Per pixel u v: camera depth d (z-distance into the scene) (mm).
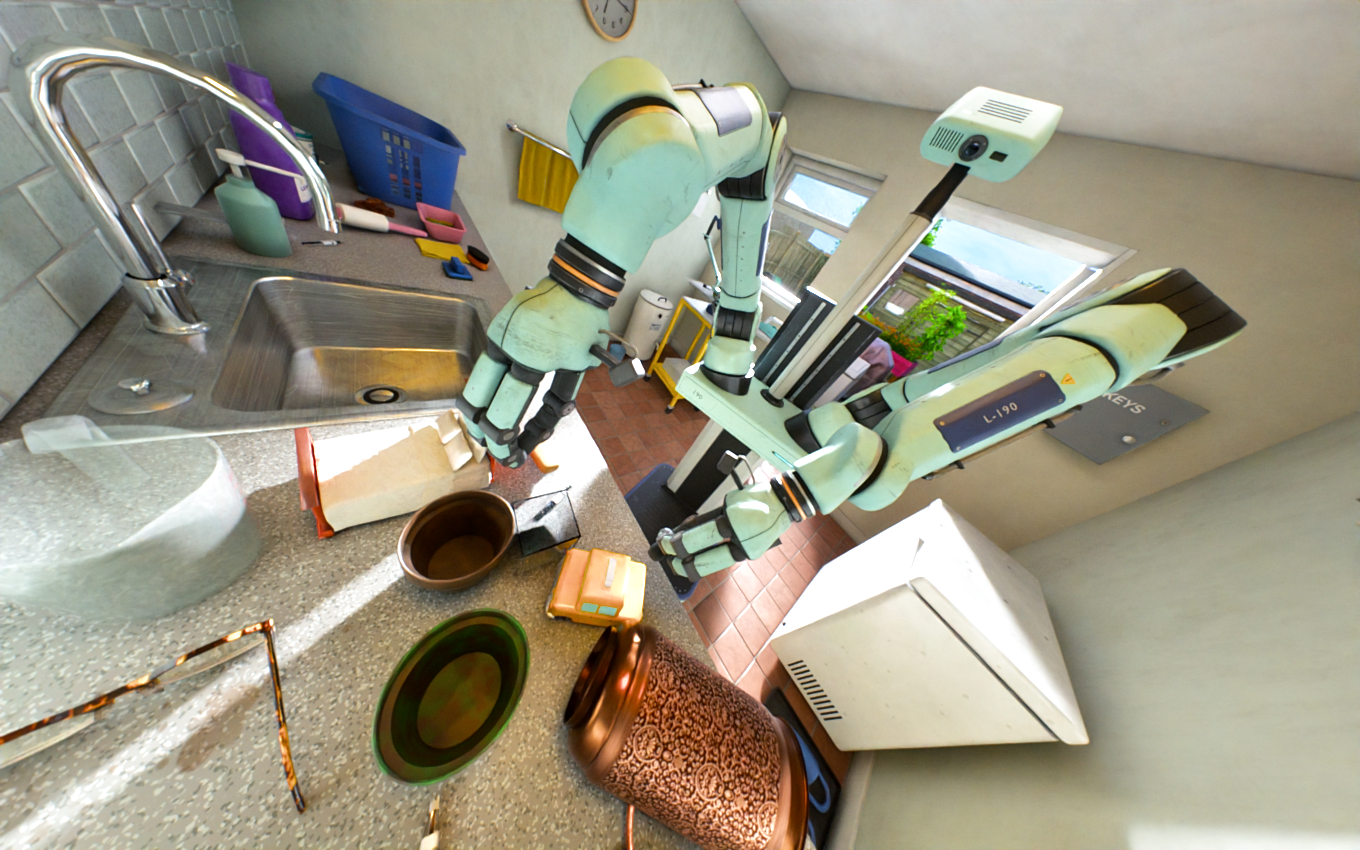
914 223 619
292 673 264
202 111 719
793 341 918
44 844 182
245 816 212
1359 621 616
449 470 400
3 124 332
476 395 232
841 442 333
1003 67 1212
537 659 339
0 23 342
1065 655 954
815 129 2110
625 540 493
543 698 318
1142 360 265
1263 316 1075
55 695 215
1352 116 823
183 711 231
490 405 243
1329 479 871
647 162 173
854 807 984
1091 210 1315
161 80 592
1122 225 1263
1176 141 1125
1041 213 1417
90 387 348
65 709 213
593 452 607
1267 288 1065
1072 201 1349
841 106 1978
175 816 203
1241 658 685
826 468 319
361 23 1116
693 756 253
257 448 375
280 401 570
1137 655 825
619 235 200
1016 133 475
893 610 933
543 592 390
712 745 261
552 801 272
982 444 294
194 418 368
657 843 279
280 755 234
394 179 1269
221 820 208
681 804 243
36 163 358
